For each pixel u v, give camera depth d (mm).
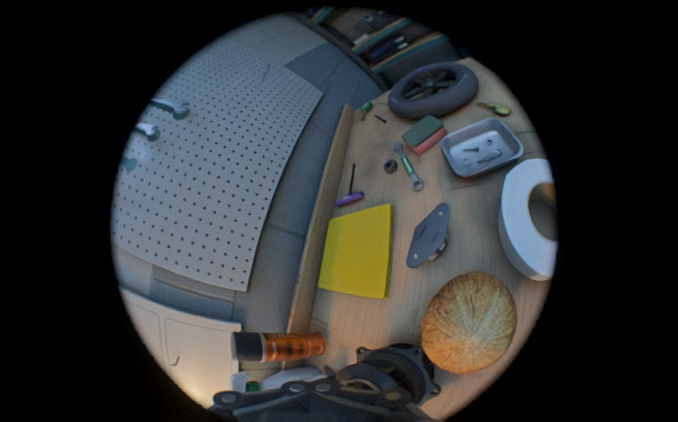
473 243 176
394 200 319
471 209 191
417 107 280
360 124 544
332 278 354
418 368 125
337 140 517
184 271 211
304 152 454
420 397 98
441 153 257
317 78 529
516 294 100
